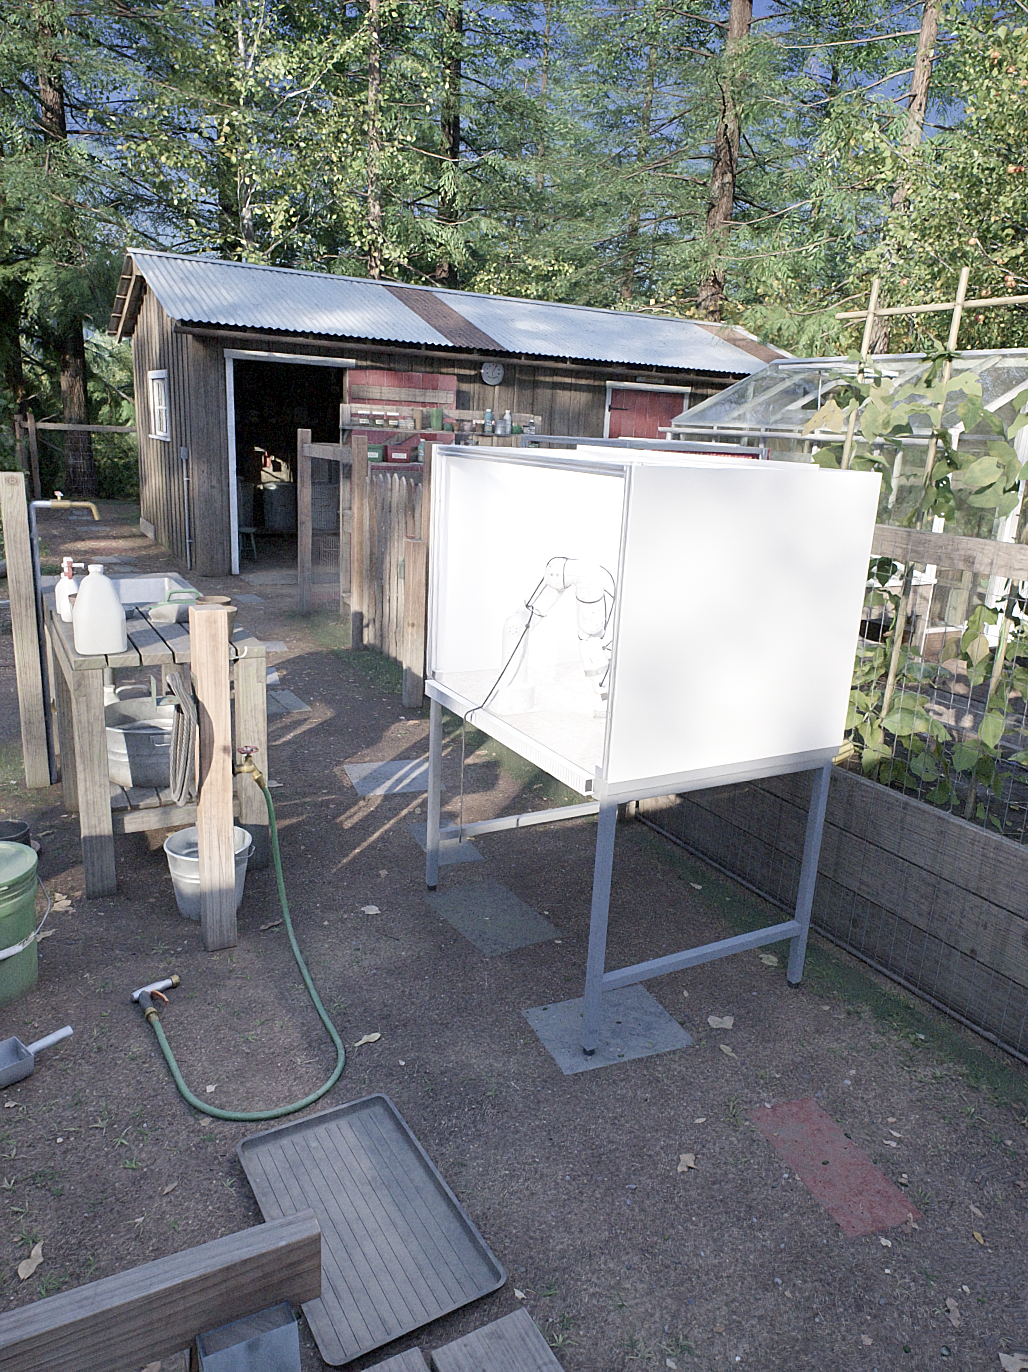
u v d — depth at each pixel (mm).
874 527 2760
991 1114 2385
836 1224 2026
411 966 2884
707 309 17802
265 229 19076
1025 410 6624
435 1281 1837
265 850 3433
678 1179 2122
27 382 15722
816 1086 2450
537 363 9974
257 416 12291
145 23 13714
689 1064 2506
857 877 3081
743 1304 1829
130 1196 2002
